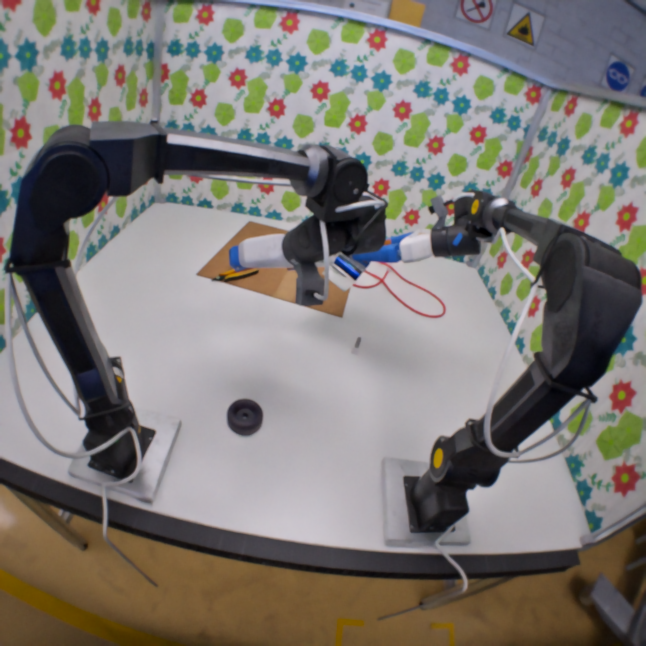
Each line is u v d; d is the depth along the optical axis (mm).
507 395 336
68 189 213
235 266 498
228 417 561
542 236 299
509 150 961
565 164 753
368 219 420
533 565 453
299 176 332
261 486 504
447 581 867
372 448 590
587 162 667
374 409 657
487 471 403
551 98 806
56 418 503
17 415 485
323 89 918
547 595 1002
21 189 194
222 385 634
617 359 542
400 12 1008
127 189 240
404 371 750
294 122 989
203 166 278
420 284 1053
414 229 1183
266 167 308
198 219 1119
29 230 217
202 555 998
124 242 941
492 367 816
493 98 868
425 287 1045
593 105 631
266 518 467
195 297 810
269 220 1197
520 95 846
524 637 882
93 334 338
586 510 528
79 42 540
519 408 311
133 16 674
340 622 907
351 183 359
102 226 874
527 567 450
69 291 281
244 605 905
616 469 487
